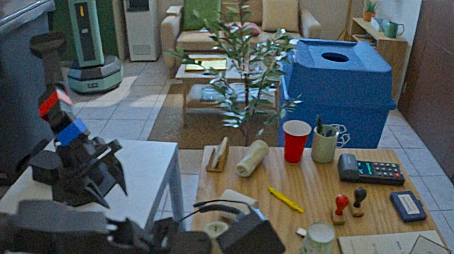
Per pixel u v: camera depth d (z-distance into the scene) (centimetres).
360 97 142.0
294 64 141.0
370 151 102.7
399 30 281.7
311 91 142.3
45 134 191.9
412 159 223.6
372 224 76.7
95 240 36.2
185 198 190.9
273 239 51.1
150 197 91.5
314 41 172.6
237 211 59.1
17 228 32.4
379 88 139.8
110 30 345.9
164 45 310.6
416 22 249.5
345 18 379.7
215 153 99.8
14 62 151.7
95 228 36.4
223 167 94.6
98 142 74.2
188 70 239.6
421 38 240.4
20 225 32.8
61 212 37.0
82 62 291.2
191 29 331.6
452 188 196.2
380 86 139.4
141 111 277.5
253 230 49.0
